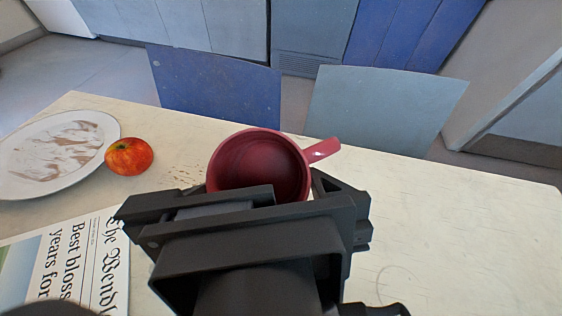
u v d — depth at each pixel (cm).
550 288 29.3
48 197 33.9
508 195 38.3
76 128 42.2
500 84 112.6
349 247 11.3
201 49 188.4
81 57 192.1
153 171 37.8
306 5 145.2
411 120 59.9
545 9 97.2
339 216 9.9
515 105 110.1
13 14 190.0
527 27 104.1
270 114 57.4
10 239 29.2
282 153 24.7
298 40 165.0
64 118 42.3
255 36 168.3
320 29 155.2
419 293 28.2
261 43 171.7
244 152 24.1
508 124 119.7
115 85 169.5
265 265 8.3
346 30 151.9
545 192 39.1
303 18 152.0
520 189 39.3
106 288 26.4
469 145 137.3
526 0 107.7
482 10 137.8
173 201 11.2
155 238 9.6
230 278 8.0
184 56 54.1
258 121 60.9
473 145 136.5
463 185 39.2
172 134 43.4
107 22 188.2
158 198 11.6
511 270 30.5
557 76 96.0
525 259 31.6
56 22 200.6
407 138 63.9
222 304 7.4
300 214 9.5
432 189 38.3
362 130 64.8
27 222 31.3
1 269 27.0
